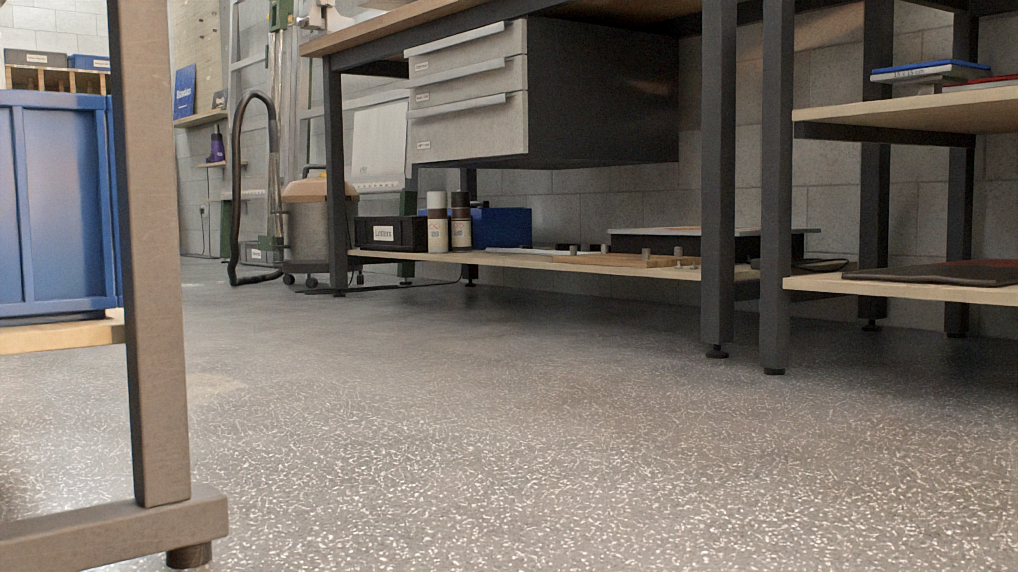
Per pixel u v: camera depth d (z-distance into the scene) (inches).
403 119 146.02
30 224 29.92
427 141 103.45
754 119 99.38
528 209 123.49
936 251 83.86
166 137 29.41
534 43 89.24
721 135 69.36
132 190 28.88
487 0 92.46
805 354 72.78
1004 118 62.74
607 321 95.41
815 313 94.81
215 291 138.19
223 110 219.76
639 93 98.50
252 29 214.12
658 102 100.38
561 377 64.50
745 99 100.17
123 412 55.25
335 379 65.00
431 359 73.01
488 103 91.16
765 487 38.82
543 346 78.96
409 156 144.59
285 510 36.75
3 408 56.90
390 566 30.83
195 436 49.09
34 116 29.78
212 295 131.65
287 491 39.23
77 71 258.25
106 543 28.92
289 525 34.99
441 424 50.99
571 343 80.45
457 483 40.02
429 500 37.75
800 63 94.20
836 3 85.90
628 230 91.52
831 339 80.56
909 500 36.86
